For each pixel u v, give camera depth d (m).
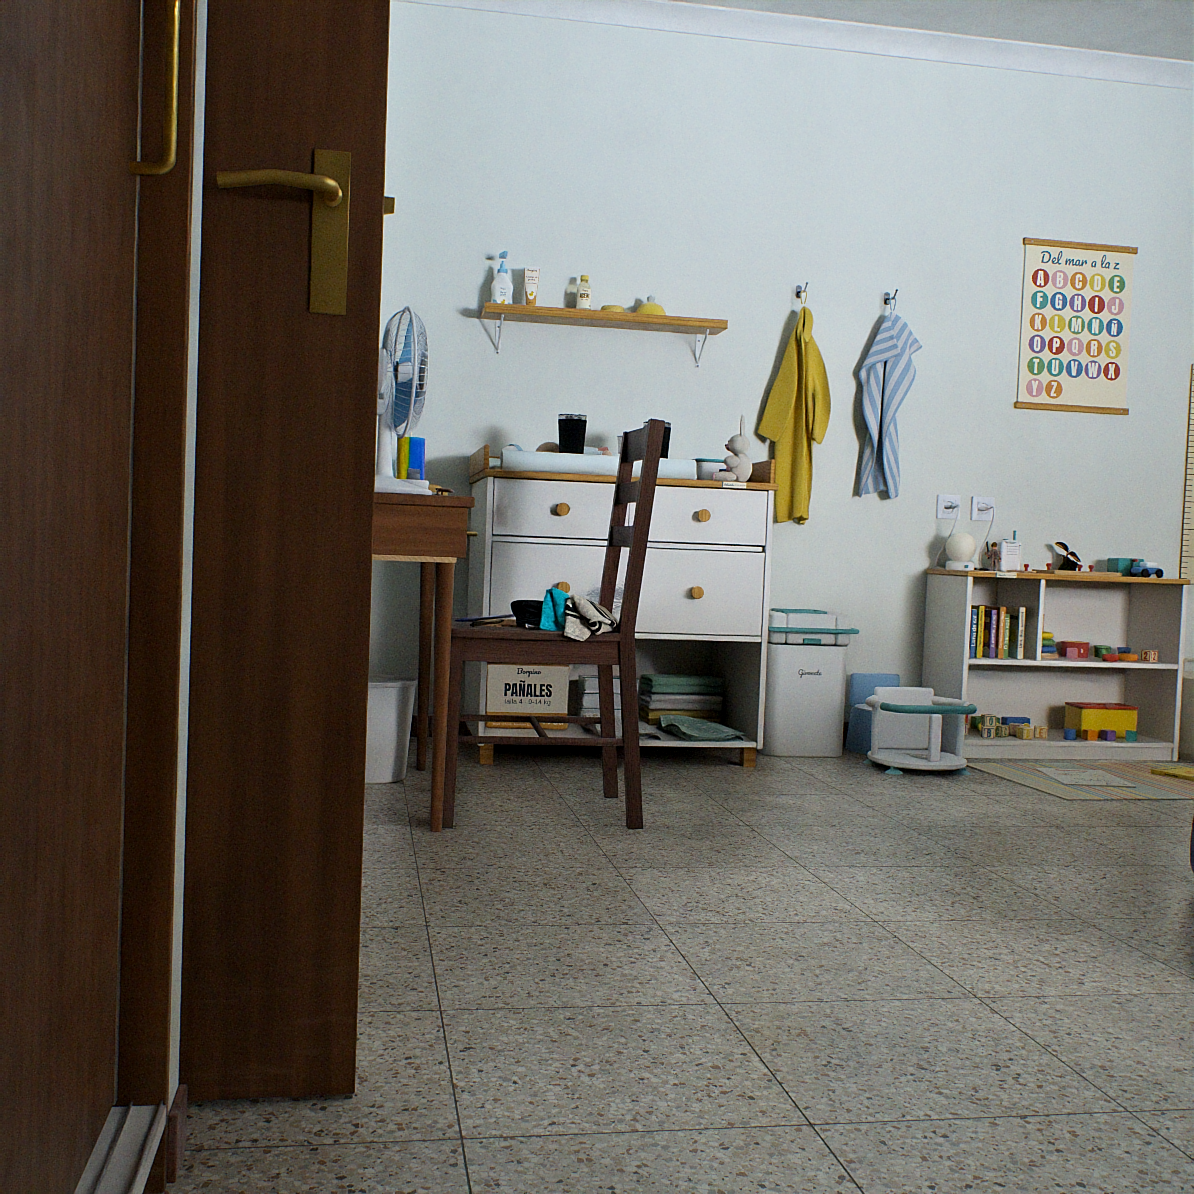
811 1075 1.663
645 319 4.299
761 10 4.397
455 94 4.303
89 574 1.084
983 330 4.667
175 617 1.277
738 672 4.215
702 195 4.465
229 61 1.447
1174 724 4.512
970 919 2.416
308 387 1.482
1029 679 4.745
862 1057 1.729
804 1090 1.616
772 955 2.152
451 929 2.225
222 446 1.466
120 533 1.216
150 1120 1.263
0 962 0.846
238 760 1.487
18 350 0.842
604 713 3.427
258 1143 1.418
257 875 1.498
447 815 3.000
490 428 4.377
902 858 2.885
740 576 3.962
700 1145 1.455
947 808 3.486
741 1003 1.919
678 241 4.458
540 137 4.359
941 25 4.461
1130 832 3.267
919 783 3.857
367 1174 1.358
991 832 3.200
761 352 4.528
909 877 2.716
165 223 1.257
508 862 2.706
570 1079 1.620
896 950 2.207
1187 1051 1.798
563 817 3.175
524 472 3.814
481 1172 1.373
